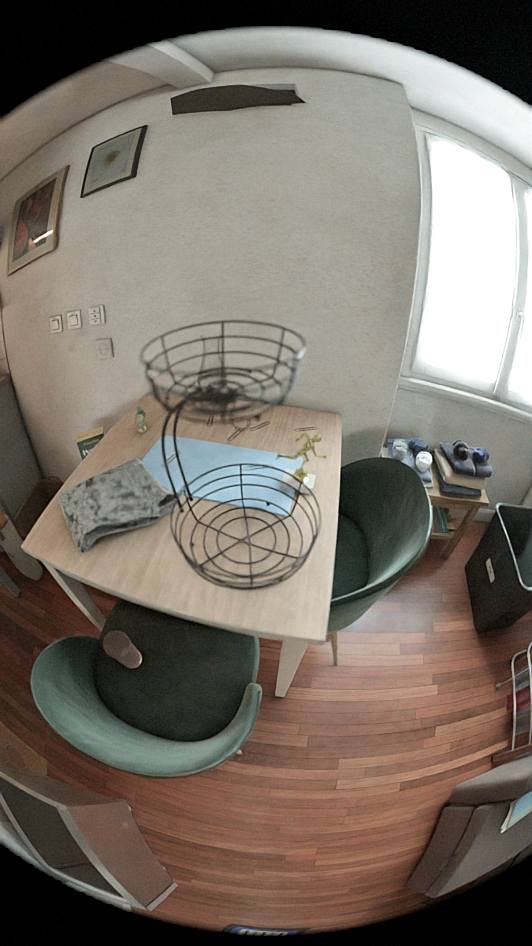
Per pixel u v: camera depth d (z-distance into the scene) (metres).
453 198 0.630
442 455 1.350
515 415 1.242
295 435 0.985
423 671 1.086
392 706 0.976
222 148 0.504
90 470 0.827
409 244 0.696
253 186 0.630
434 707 0.937
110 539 0.657
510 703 0.781
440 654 1.138
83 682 0.564
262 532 0.704
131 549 0.644
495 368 1.108
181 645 0.756
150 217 0.707
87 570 0.588
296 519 0.736
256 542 0.683
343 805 0.611
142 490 0.730
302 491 0.796
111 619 0.781
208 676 0.695
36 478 1.565
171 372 0.331
